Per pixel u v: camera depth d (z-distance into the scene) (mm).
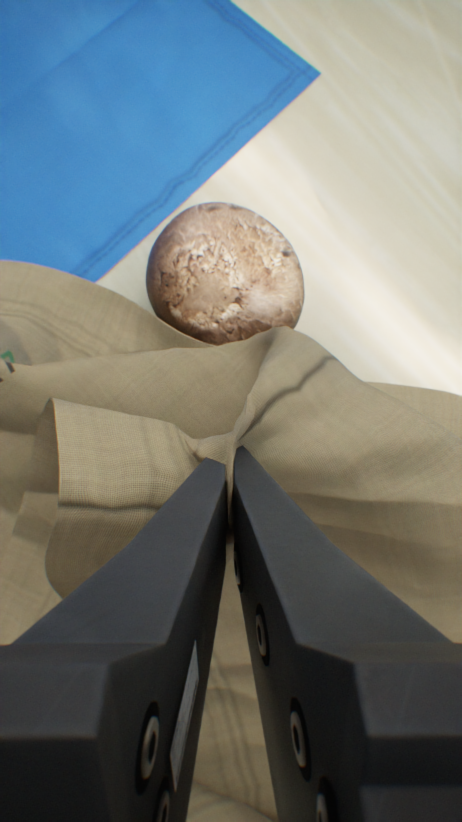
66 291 215
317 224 236
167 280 195
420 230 240
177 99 241
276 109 245
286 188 238
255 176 238
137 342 211
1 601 188
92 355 209
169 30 247
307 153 243
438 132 252
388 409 142
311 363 139
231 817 171
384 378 225
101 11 246
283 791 88
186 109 240
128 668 57
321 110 248
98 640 72
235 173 237
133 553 89
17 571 187
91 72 239
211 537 100
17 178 226
